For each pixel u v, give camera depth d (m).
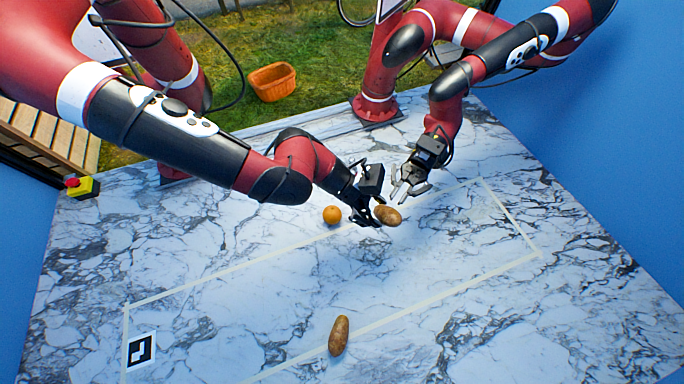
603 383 0.638
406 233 0.849
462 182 0.949
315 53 2.760
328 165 0.519
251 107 2.314
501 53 0.576
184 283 0.777
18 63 0.257
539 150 0.977
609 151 0.768
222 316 0.728
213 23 3.131
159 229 0.869
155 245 0.840
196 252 0.826
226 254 0.821
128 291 0.767
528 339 0.689
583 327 0.702
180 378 0.656
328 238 0.844
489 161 0.996
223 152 0.342
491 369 0.656
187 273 0.792
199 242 0.843
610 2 0.558
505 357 0.669
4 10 0.252
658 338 0.686
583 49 0.751
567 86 0.820
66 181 0.882
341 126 1.049
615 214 0.804
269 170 0.372
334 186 0.544
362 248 0.825
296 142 0.466
